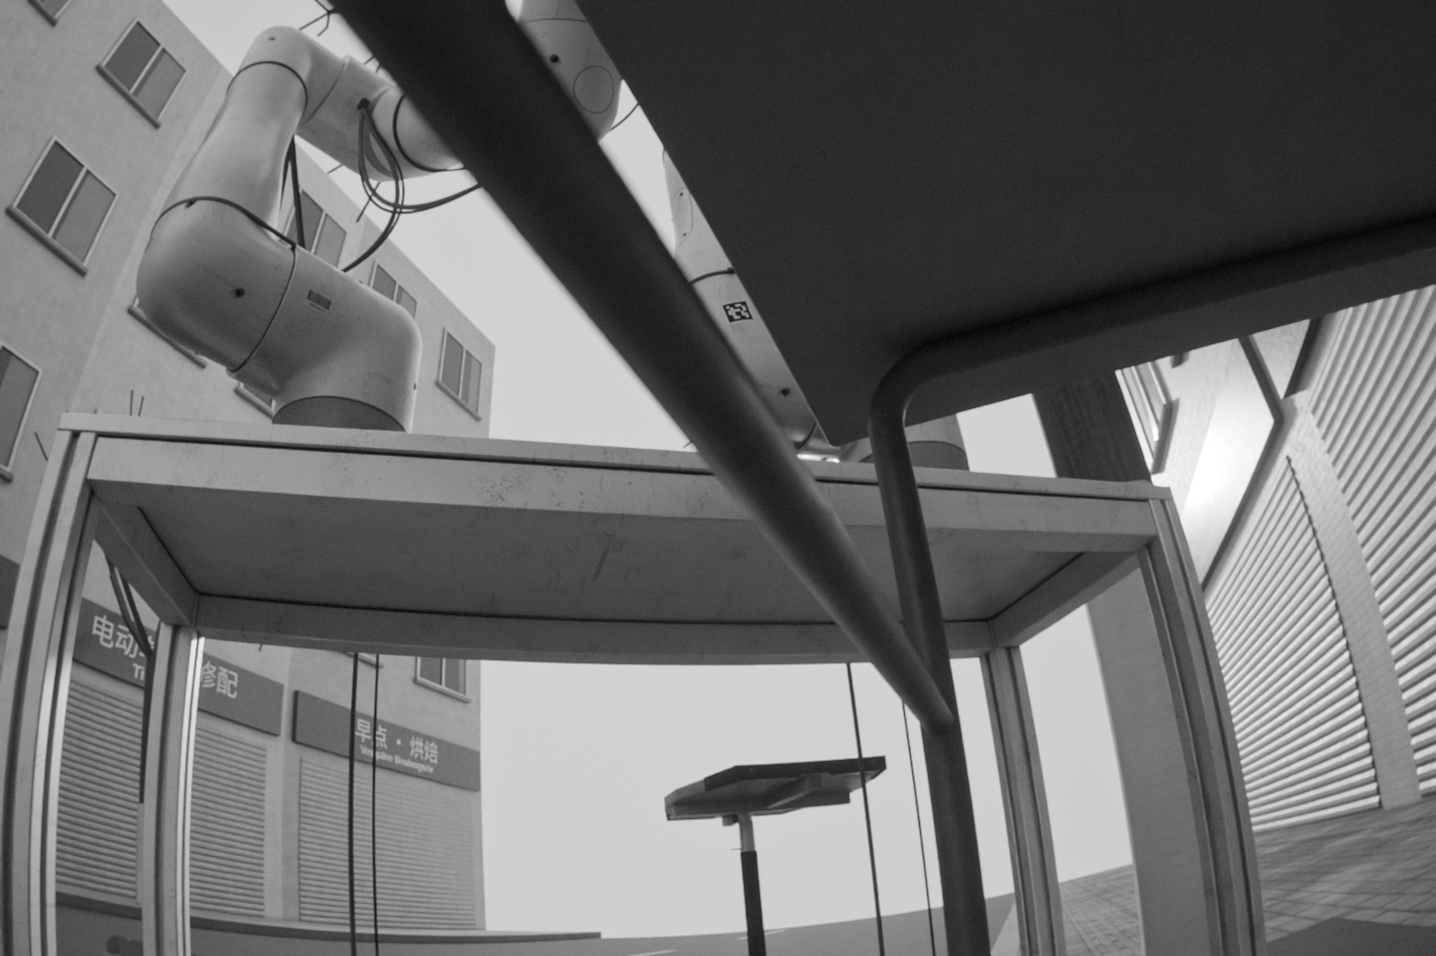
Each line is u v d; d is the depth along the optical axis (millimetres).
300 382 684
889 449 473
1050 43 312
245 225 638
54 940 347
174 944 569
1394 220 394
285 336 660
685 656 864
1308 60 300
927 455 812
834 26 308
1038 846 849
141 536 594
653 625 870
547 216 93
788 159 372
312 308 673
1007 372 534
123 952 1597
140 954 1600
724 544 722
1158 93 332
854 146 366
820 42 315
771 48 317
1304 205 391
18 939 313
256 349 654
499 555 709
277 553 680
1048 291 463
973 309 475
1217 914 549
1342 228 406
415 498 543
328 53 884
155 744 659
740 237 415
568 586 778
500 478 567
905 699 318
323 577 729
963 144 366
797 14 302
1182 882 1278
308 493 523
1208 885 569
